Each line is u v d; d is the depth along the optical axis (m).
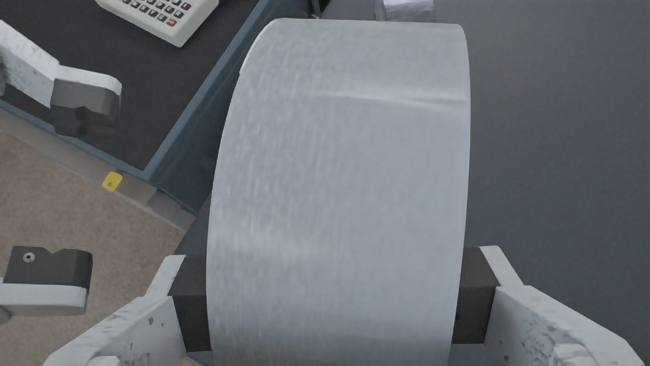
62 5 0.646
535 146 0.382
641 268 0.334
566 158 0.374
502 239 0.357
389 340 0.082
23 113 0.584
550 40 0.419
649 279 0.330
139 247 1.483
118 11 0.595
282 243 0.082
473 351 0.329
